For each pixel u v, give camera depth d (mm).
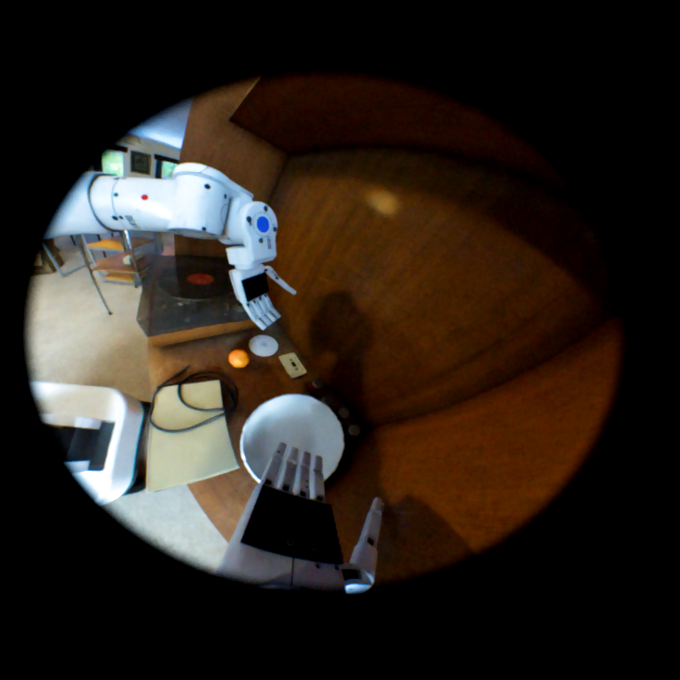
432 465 126
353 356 364
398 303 260
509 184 79
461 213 142
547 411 67
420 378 259
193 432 170
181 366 283
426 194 161
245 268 237
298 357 503
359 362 356
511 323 140
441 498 75
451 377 217
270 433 272
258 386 357
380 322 295
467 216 138
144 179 59
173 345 304
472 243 149
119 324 652
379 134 126
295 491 94
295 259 422
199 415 202
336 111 96
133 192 58
